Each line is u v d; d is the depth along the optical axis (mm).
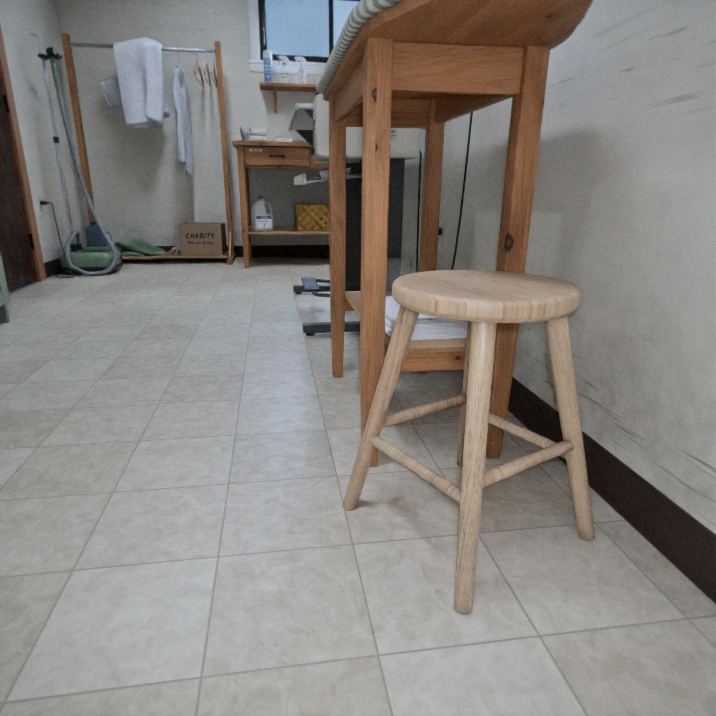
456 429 1350
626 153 951
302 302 2825
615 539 932
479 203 1623
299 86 4087
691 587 822
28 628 736
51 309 2614
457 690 650
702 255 792
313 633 730
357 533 941
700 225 794
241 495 1054
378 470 1151
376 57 906
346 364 1839
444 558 879
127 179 4308
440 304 730
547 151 1218
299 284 3348
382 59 908
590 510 911
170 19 4012
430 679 664
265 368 1792
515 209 1025
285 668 677
